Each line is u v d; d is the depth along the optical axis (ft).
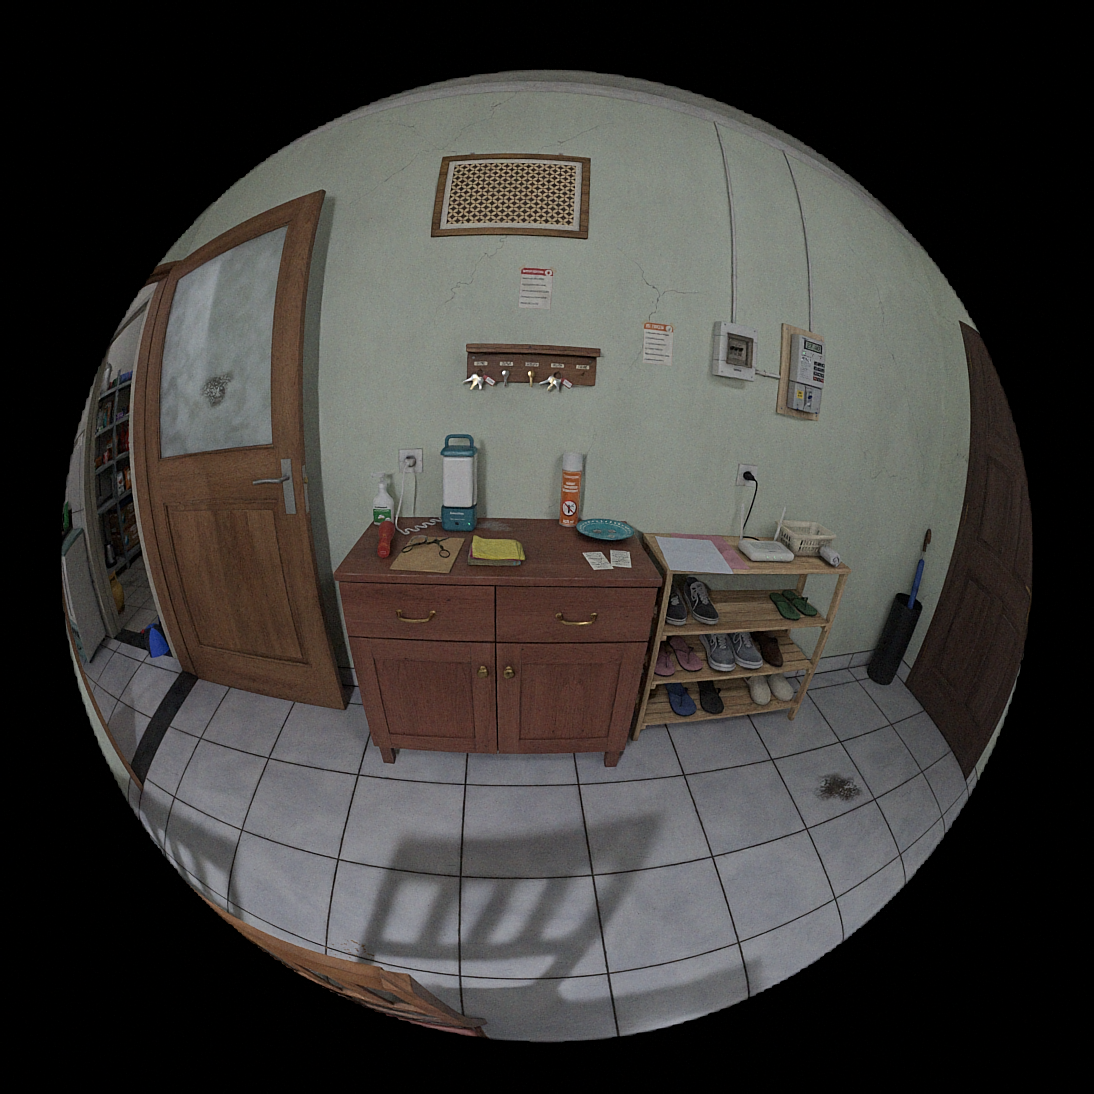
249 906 2.416
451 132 3.321
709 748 5.505
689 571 4.681
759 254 4.220
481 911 3.303
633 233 4.142
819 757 5.102
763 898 3.209
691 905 3.322
